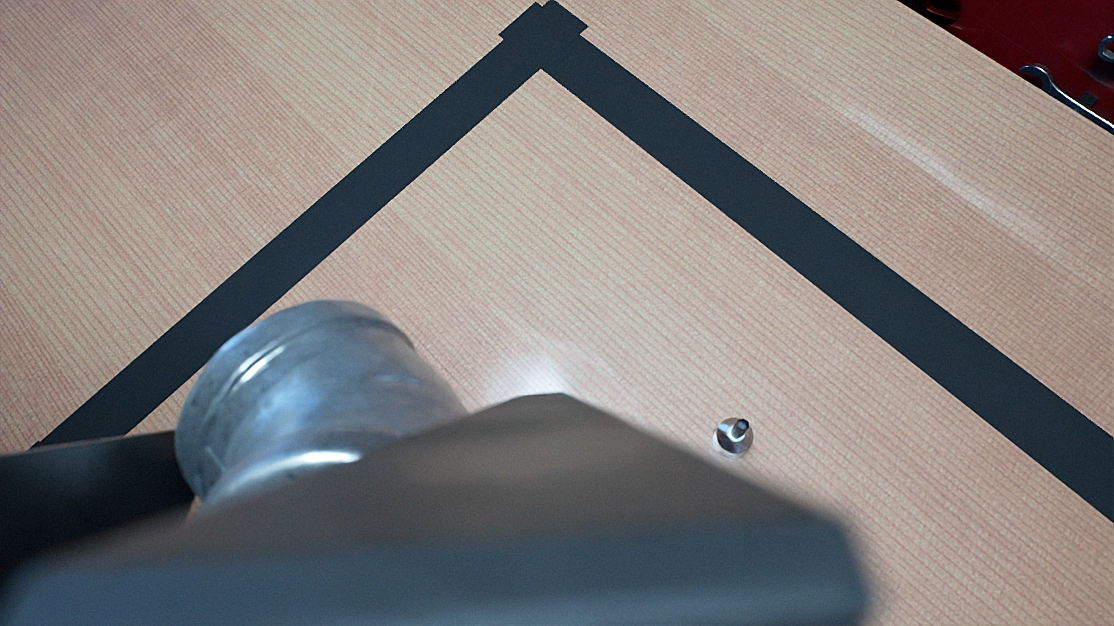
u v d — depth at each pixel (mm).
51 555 87
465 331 395
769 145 409
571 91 436
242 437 102
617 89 432
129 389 408
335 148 443
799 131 410
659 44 439
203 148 455
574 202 412
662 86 430
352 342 112
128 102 474
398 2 474
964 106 403
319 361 107
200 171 450
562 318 391
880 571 334
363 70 459
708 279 388
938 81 410
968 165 391
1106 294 361
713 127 417
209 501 86
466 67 451
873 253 382
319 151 444
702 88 426
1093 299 361
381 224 423
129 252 437
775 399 364
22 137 475
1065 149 388
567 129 428
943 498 340
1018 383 353
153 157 457
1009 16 688
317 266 419
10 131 478
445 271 408
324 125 449
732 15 440
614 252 400
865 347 367
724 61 430
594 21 450
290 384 104
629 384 375
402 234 419
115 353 416
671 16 445
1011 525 333
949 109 403
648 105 426
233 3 490
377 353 111
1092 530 329
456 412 107
